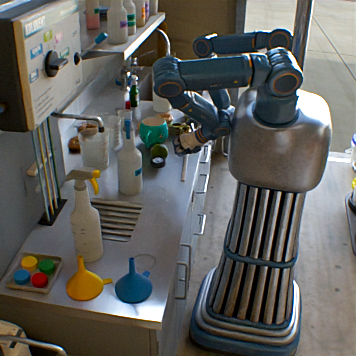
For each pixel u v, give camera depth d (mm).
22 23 892
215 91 1747
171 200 1504
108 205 1504
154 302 1110
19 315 1147
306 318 2169
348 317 2172
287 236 1619
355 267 2504
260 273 1717
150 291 1130
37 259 1217
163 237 1335
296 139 1337
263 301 1814
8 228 1166
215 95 1757
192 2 2979
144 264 1230
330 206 3040
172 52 3132
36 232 1325
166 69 1169
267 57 1209
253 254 1677
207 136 1464
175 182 1602
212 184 3229
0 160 1088
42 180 1375
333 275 2445
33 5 1010
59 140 1482
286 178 1419
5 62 934
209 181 3262
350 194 2928
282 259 1693
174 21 3076
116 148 1807
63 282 1152
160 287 1157
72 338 1168
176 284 1508
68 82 1214
